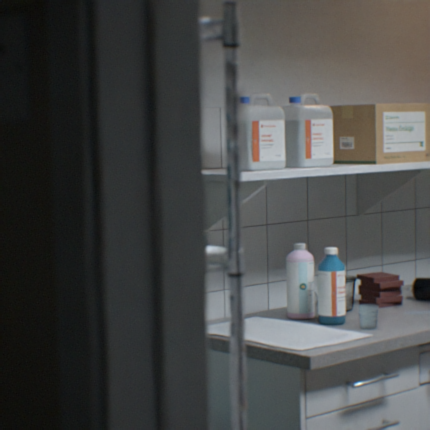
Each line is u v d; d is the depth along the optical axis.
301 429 3.045
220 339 3.268
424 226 4.318
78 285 1.263
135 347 1.280
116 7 1.240
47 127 1.313
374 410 3.249
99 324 1.260
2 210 1.403
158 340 1.300
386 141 3.649
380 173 3.957
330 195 3.950
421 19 4.253
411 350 3.351
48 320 1.341
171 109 1.284
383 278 3.747
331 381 3.118
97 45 1.225
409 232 4.258
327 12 3.902
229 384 3.252
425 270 4.335
